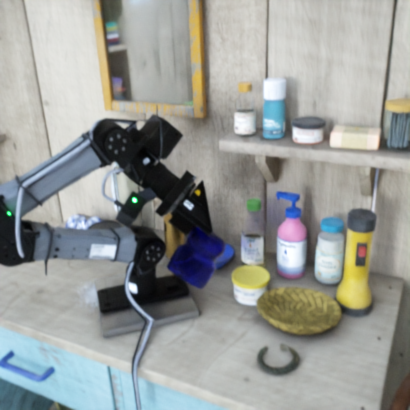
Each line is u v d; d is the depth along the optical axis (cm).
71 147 82.8
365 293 92.5
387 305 96.4
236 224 120.3
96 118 127.5
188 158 119.2
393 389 118.0
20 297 104.3
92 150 81.8
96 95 124.6
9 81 136.5
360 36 90.9
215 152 115.0
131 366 83.4
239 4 98.9
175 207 86.8
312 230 111.3
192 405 82.3
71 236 86.6
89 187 138.5
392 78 91.2
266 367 80.6
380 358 82.8
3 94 139.6
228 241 123.4
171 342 88.8
